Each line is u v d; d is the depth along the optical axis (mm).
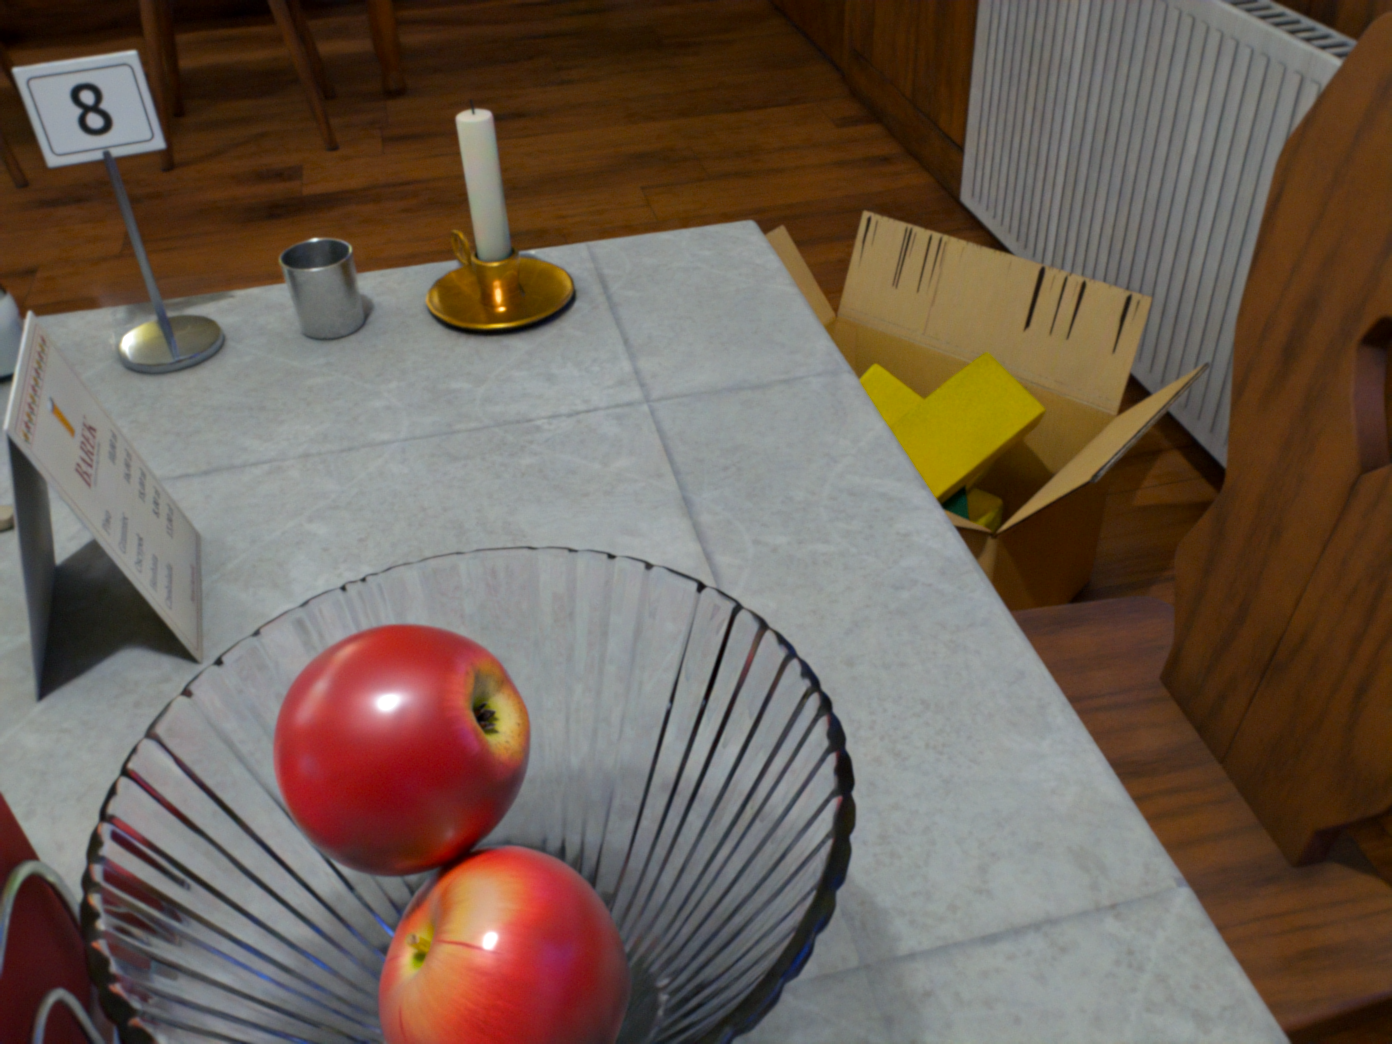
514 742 372
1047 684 544
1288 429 791
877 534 629
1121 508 1862
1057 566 1595
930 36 2720
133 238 750
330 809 347
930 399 1484
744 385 743
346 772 344
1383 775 730
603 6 3947
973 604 586
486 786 357
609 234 2653
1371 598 730
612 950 363
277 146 3108
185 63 3640
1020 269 1608
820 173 2868
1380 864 1359
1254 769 845
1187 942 444
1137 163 1804
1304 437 777
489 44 3685
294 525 650
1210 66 1598
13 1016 366
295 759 351
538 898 352
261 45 3749
